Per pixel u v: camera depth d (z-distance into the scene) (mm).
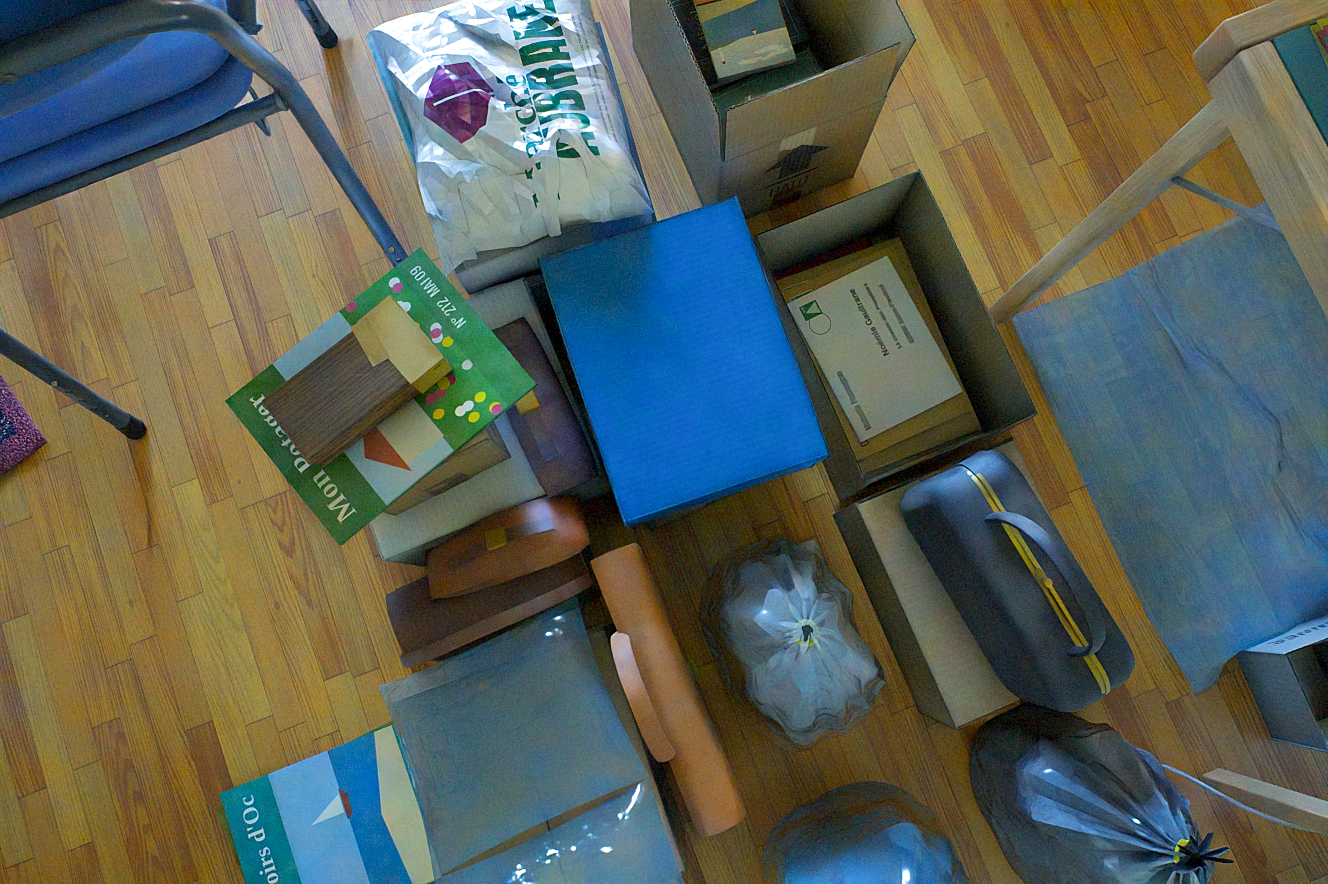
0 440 1379
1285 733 1279
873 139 1455
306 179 1448
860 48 1225
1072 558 992
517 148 1081
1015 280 1420
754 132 1162
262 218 1439
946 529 1022
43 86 775
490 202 1094
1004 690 1151
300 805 1279
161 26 733
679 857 1104
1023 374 1397
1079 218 1434
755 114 1124
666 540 1361
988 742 1250
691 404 1096
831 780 1309
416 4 1493
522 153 1082
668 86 1326
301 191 1445
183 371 1402
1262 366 1397
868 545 1210
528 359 1141
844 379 1320
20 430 1381
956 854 1293
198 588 1352
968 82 1470
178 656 1338
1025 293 1276
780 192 1379
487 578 1117
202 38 941
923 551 1153
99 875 1292
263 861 1268
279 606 1348
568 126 1081
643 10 1291
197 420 1390
